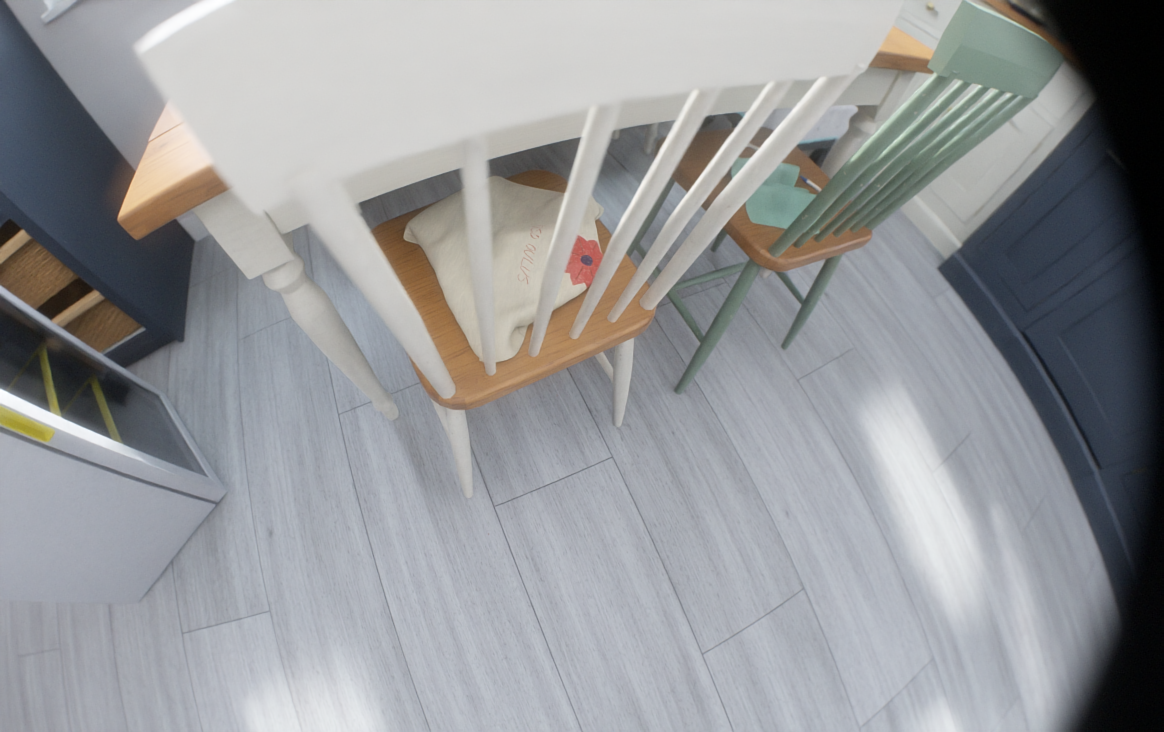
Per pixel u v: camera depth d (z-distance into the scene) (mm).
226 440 1007
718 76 131
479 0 87
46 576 541
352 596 813
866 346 918
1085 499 537
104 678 738
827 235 520
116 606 827
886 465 775
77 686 724
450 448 935
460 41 98
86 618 813
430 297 559
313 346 1102
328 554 857
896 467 767
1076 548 511
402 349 1063
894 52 331
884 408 836
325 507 904
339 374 1052
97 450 559
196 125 94
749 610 705
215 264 1328
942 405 806
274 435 997
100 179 864
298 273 482
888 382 864
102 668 750
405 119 119
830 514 756
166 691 728
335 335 610
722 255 1097
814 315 979
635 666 695
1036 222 580
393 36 92
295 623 794
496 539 838
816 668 622
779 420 868
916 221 1094
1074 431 579
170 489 768
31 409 435
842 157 625
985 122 253
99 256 832
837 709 571
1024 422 721
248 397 1057
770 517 779
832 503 765
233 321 1187
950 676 520
